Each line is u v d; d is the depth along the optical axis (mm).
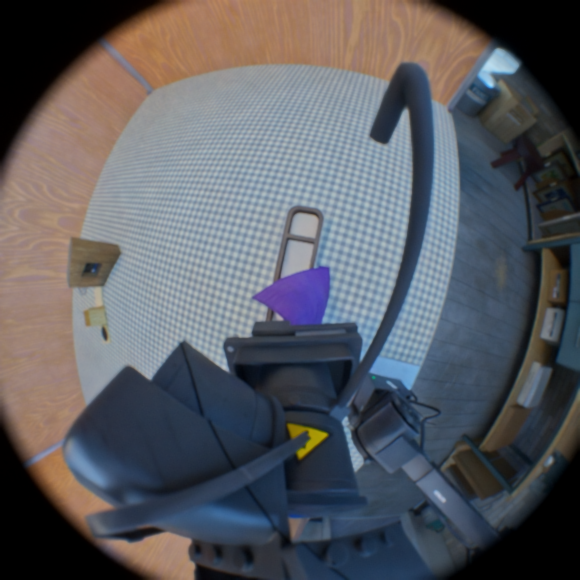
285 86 352
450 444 1030
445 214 338
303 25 168
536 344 673
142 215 410
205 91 374
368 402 296
